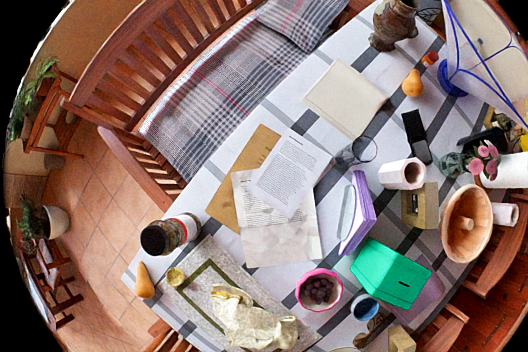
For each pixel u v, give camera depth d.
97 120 0.668
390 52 0.604
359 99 0.594
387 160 0.591
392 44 0.582
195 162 0.906
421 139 0.588
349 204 0.553
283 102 0.596
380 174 0.575
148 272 0.579
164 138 0.906
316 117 0.596
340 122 0.592
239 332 0.535
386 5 0.438
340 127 0.592
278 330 0.528
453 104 0.598
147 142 0.954
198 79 0.915
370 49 0.604
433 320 0.597
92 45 1.074
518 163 0.387
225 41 0.927
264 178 0.585
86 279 1.341
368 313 0.540
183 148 0.904
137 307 1.336
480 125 0.596
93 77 0.547
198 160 0.908
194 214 0.585
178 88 0.913
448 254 0.496
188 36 1.413
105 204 1.366
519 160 0.385
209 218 0.586
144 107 0.847
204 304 0.572
